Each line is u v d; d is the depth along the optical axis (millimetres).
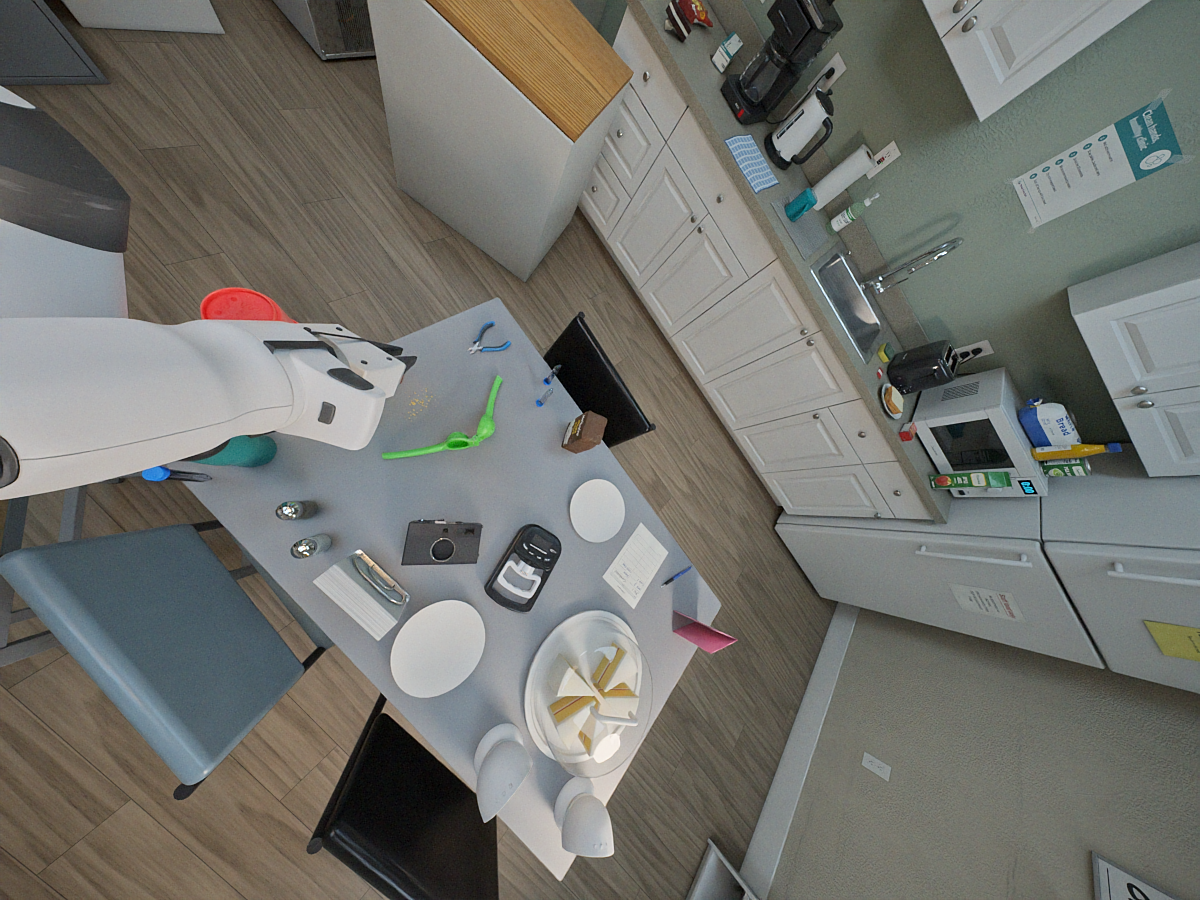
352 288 1351
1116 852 1126
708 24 1344
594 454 890
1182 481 1127
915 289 1528
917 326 1585
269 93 1358
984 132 1167
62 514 821
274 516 566
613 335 1956
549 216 1365
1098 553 1107
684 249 1623
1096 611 1203
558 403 871
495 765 565
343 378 253
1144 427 1114
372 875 471
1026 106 1085
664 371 2093
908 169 1336
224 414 192
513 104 1037
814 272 1373
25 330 136
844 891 1393
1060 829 1219
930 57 1156
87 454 144
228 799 929
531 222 1395
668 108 1324
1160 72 920
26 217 145
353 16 1431
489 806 532
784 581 2209
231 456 473
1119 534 1113
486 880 595
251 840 933
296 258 1281
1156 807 1147
